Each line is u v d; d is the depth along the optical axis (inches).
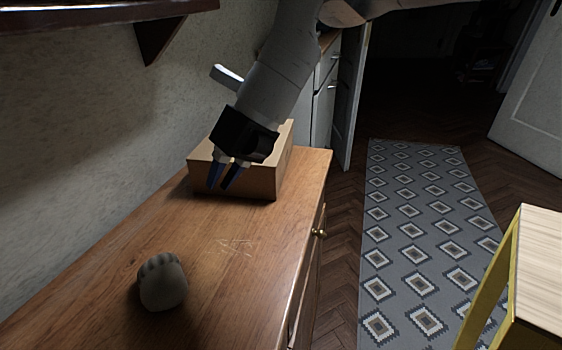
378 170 90.00
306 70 14.53
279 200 25.66
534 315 21.12
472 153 98.70
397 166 91.90
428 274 58.76
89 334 16.62
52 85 18.69
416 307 53.11
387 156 97.20
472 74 151.86
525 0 143.97
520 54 136.93
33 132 18.07
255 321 16.73
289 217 23.78
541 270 24.10
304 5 13.24
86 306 17.93
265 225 23.01
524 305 21.66
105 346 16.07
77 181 20.90
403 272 58.93
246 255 20.53
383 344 47.96
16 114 17.24
